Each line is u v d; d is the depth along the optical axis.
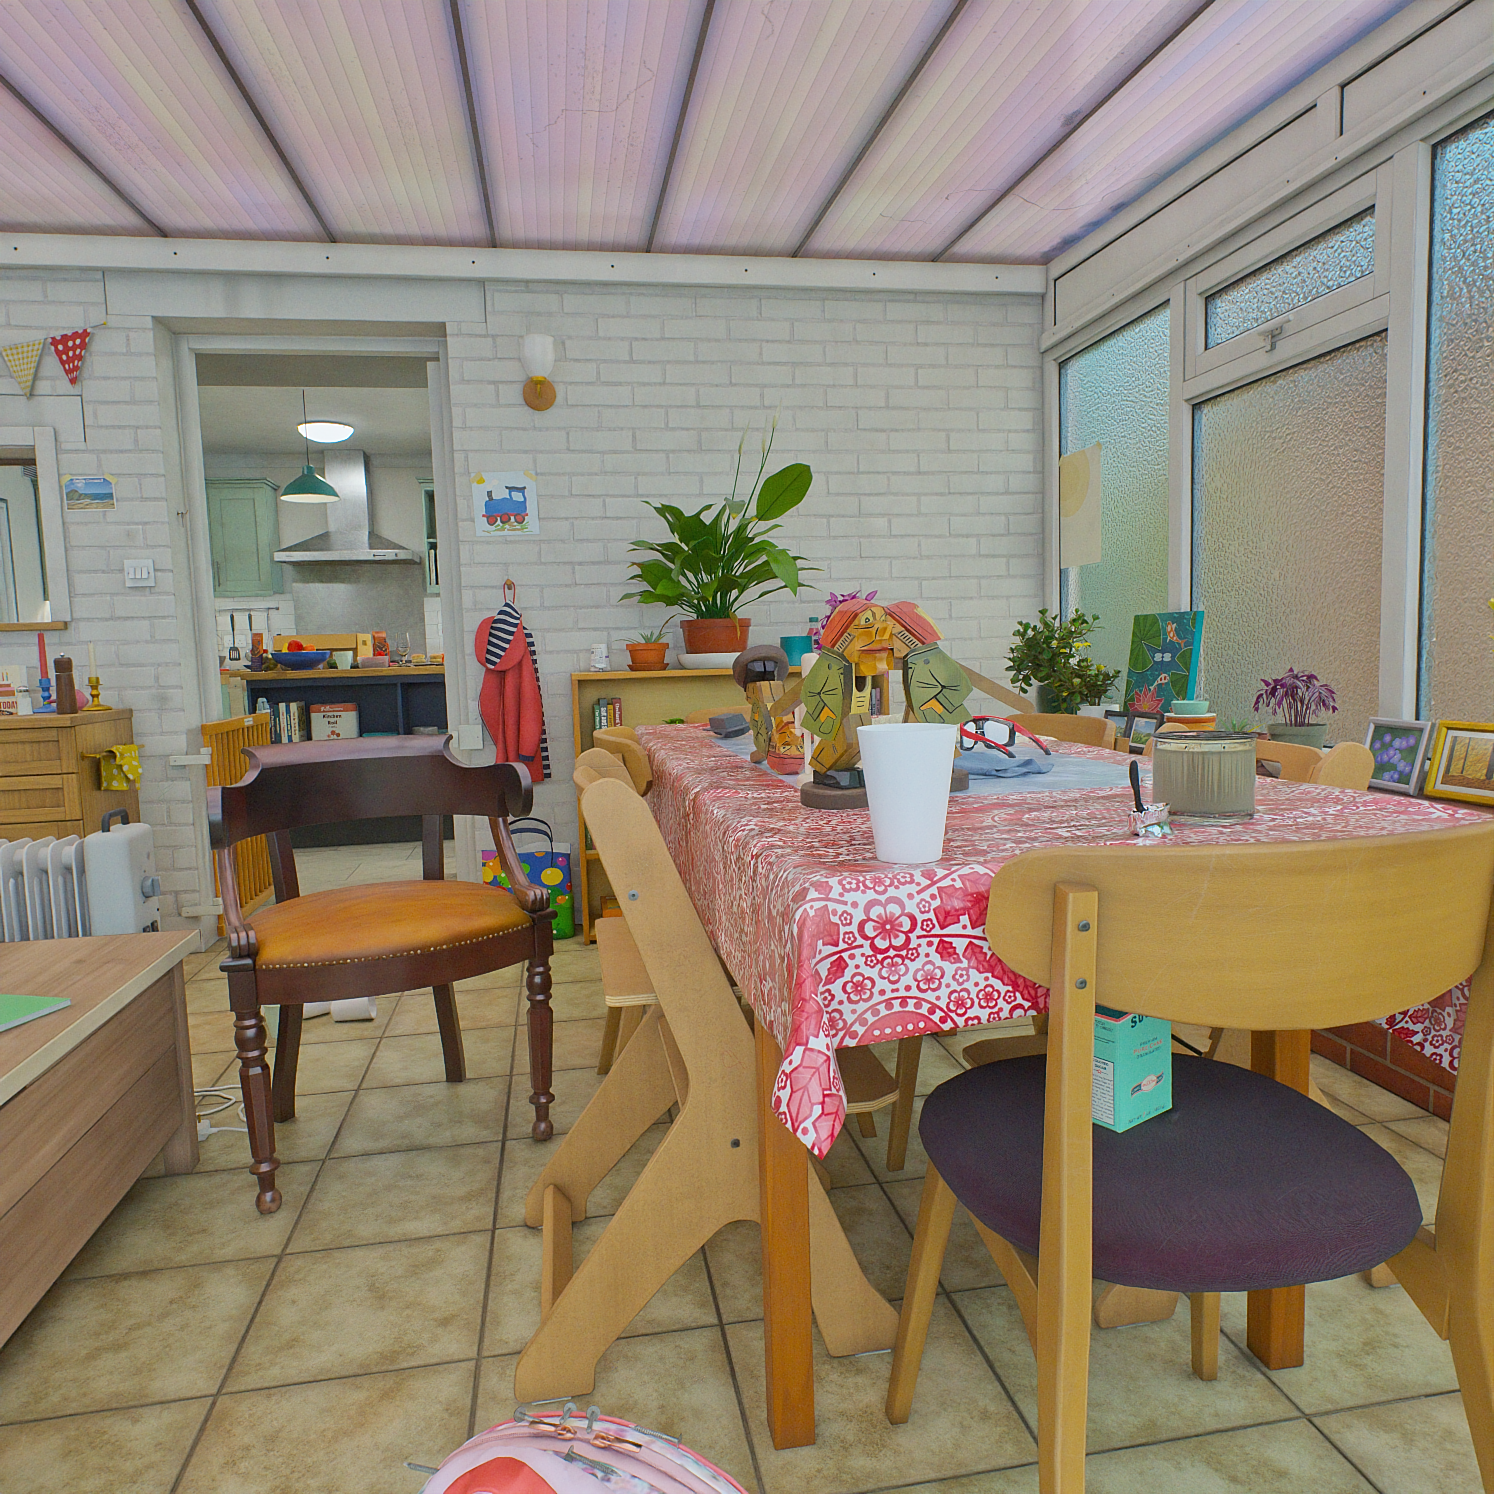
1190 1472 1.216
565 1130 2.143
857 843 1.060
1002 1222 0.947
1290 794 1.290
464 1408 1.357
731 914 1.160
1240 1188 0.936
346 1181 1.960
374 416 6.479
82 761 3.088
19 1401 1.396
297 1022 2.197
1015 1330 1.476
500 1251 1.712
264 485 7.314
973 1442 1.272
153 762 3.488
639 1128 1.790
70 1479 1.259
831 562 3.818
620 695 3.724
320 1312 1.567
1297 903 0.789
